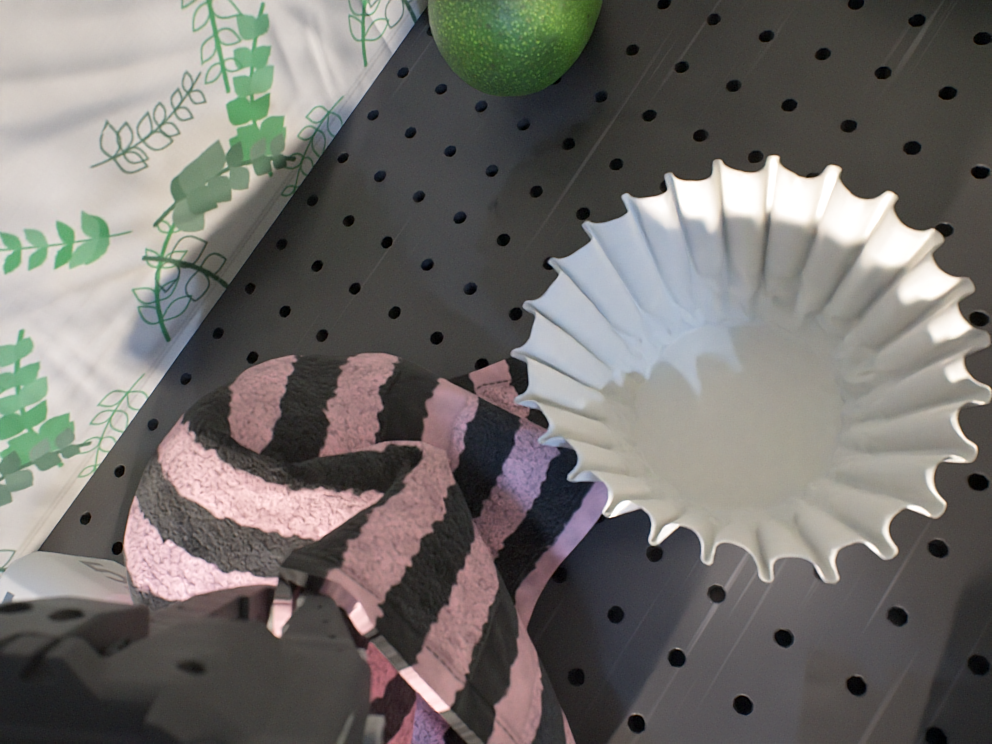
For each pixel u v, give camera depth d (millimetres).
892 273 250
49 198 299
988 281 285
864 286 258
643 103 351
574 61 339
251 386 252
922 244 239
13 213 292
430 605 219
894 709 255
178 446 235
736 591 280
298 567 198
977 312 285
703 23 354
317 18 356
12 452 340
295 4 344
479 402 277
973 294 286
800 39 337
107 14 284
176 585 234
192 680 118
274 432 244
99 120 300
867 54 326
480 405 276
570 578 298
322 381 263
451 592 227
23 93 275
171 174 336
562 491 276
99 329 345
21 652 114
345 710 129
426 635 213
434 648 213
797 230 263
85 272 326
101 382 359
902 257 243
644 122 348
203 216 359
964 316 284
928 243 238
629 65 359
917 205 301
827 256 263
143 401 384
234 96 342
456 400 273
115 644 137
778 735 263
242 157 360
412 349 349
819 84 328
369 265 369
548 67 320
